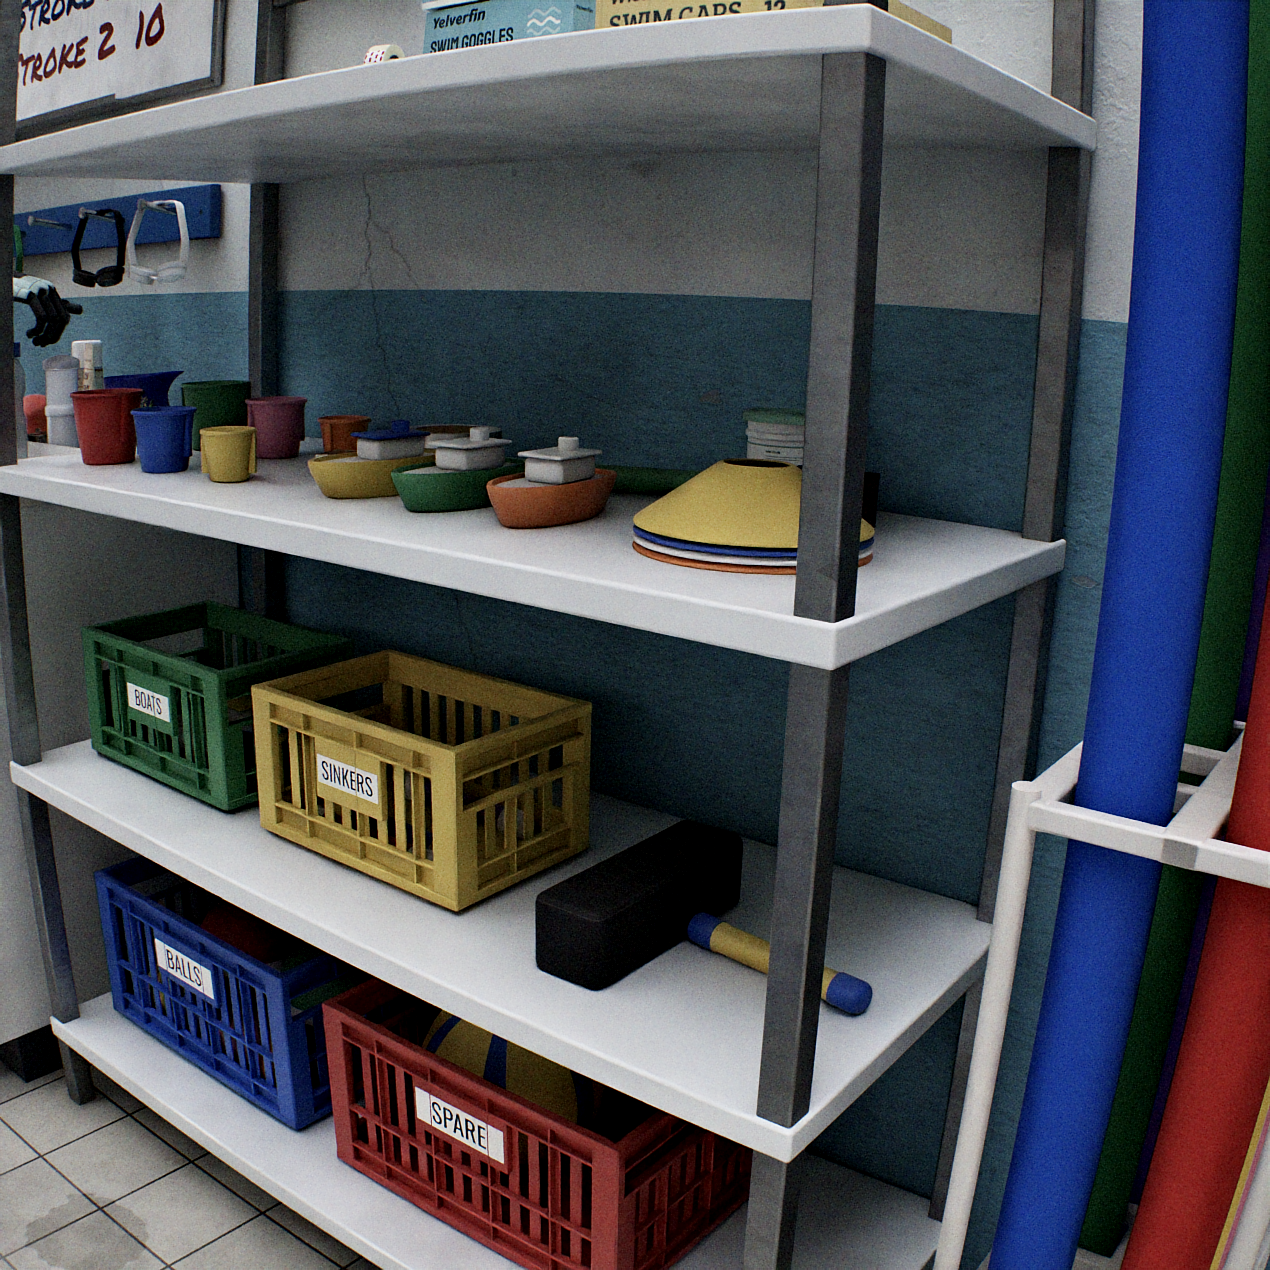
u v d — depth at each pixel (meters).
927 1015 1.086
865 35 0.705
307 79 0.977
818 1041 1.025
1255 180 0.808
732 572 0.941
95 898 1.751
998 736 1.234
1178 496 0.724
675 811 1.485
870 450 1.253
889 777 1.314
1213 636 0.894
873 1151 1.418
